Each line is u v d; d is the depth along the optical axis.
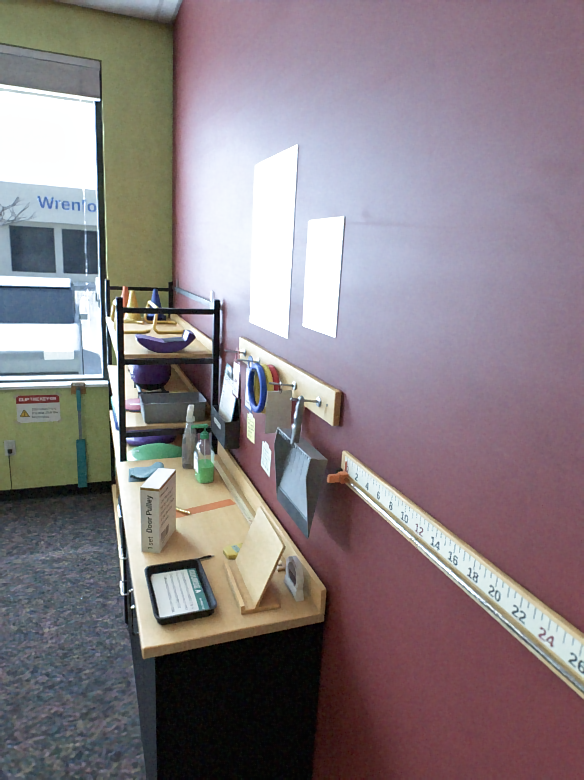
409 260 1.009
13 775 1.845
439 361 0.933
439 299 0.927
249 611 1.399
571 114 0.661
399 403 1.060
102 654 2.433
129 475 2.210
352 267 1.227
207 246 2.689
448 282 0.902
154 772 1.445
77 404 3.781
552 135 0.689
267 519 1.522
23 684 2.237
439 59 0.901
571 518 0.684
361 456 1.220
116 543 3.369
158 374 2.933
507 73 0.758
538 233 0.718
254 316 1.960
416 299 0.992
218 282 2.491
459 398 0.886
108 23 3.318
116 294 3.736
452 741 0.936
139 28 3.385
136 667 2.035
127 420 2.525
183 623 1.347
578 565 0.677
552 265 0.698
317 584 1.426
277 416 1.548
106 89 3.404
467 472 0.874
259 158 1.844
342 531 1.329
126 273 3.725
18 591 2.841
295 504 1.419
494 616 0.805
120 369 2.329
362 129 1.159
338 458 1.335
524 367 0.750
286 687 1.457
